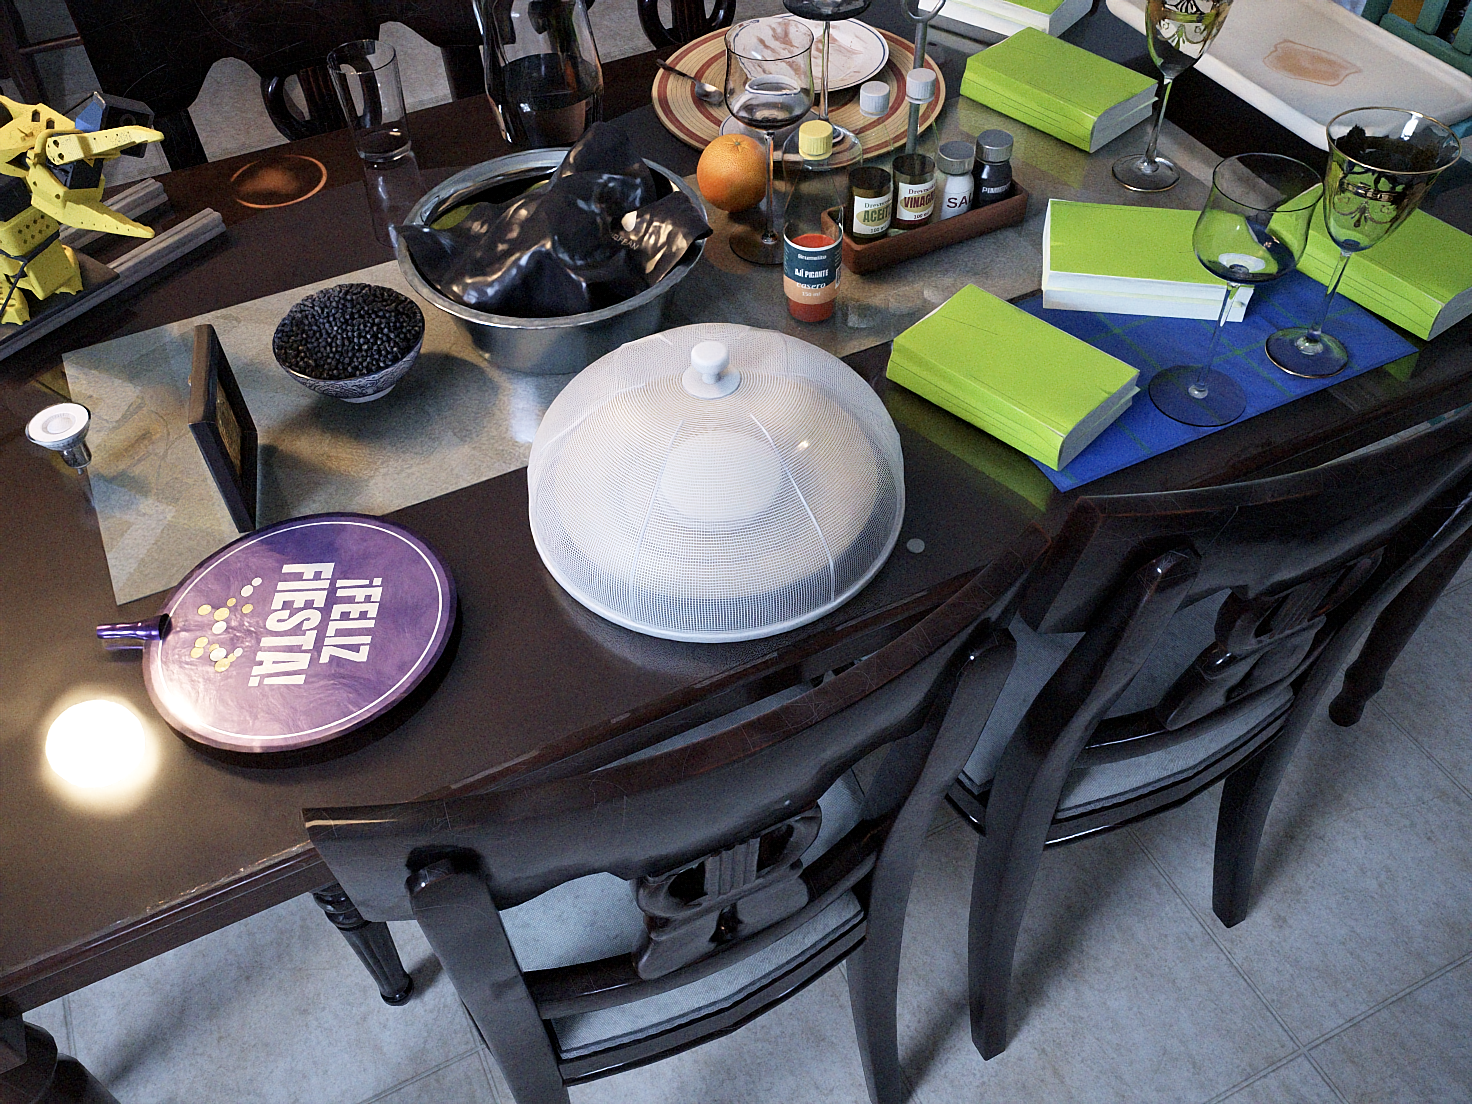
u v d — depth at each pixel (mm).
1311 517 834
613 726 909
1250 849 1488
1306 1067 1462
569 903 1093
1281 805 1684
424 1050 1498
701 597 910
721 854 818
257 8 1452
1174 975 1535
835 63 1491
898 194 1217
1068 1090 1450
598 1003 979
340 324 1067
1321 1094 1442
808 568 957
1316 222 1199
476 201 1227
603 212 1150
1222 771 1267
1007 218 1273
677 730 1019
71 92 3014
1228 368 1130
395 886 725
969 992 1438
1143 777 1196
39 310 1186
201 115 2934
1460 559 1488
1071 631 921
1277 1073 1458
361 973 1562
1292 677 1169
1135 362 1139
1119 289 1169
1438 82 1341
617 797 670
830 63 1492
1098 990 1525
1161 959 1549
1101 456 1061
